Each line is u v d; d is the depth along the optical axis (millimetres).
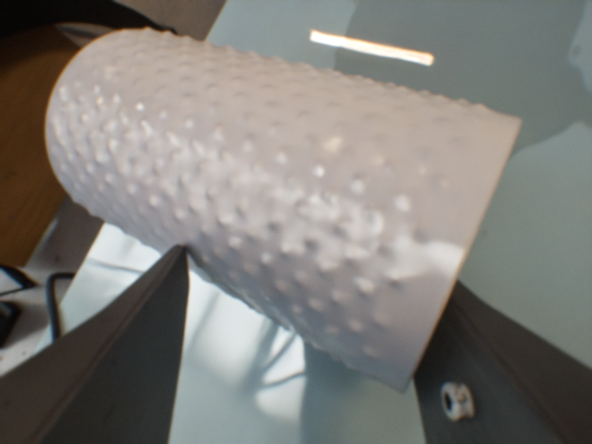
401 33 158
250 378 138
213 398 140
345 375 128
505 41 143
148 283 74
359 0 169
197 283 155
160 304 75
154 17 1554
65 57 1230
